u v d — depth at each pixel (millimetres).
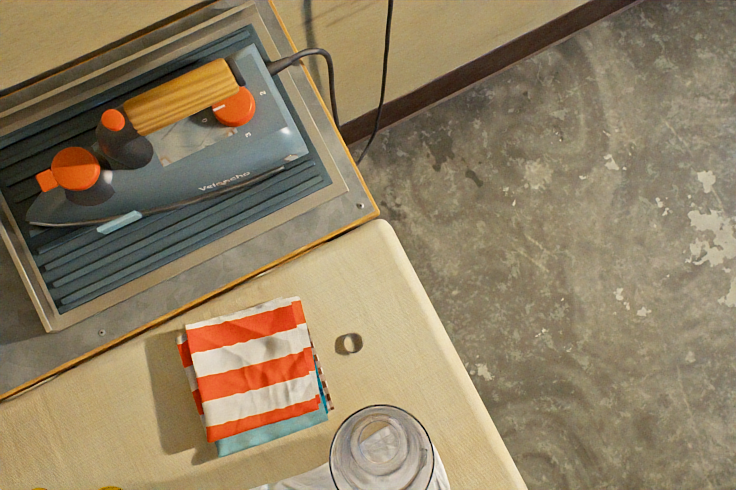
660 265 1630
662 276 1627
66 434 726
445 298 1621
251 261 761
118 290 753
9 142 764
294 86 779
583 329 1612
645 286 1624
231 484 720
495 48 1520
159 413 729
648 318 1615
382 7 1057
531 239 1637
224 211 759
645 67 1686
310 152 766
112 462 723
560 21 1555
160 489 720
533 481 1573
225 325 727
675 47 1691
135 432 726
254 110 697
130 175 692
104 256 753
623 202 1647
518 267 1629
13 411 730
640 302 1620
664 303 1619
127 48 790
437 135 1667
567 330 1612
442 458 723
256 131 697
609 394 1595
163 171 693
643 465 1577
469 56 1488
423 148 1664
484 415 732
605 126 1669
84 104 769
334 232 767
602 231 1639
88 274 751
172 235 756
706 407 1592
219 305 743
